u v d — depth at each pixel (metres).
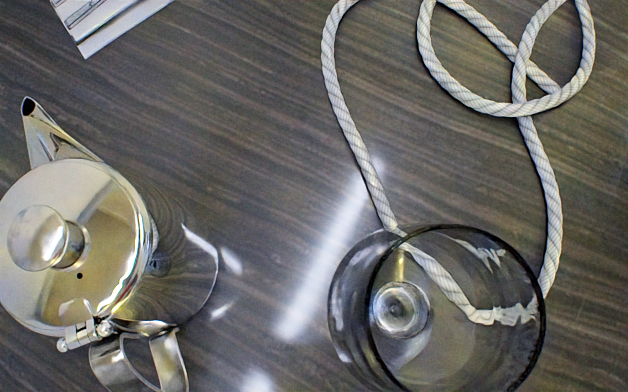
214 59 0.394
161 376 0.302
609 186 0.363
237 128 0.380
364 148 0.364
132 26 0.401
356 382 0.334
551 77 0.385
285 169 0.371
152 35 0.401
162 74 0.392
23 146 0.380
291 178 0.370
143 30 0.402
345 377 0.335
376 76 0.388
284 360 0.339
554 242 0.344
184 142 0.378
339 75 0.389
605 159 0.368
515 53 0.379
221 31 0.400
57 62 0.397
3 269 0.216
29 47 0.402
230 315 0.347
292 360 0.339
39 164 0.255
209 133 0.379
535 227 0.357
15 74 0.396
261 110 0.383
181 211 0.277
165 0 0.405
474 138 0.374
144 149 0.377
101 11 0.391
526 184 0.365
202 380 0.337
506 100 0.381
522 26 0.396
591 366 0.332
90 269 0.215
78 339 0.207
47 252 0.199
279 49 0.395
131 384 0.232
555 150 0.370
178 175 0.372
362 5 0.403
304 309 0.346
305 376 0.336
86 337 0.207
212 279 0.333
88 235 0.218
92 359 0.224
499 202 0.362
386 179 0.368
